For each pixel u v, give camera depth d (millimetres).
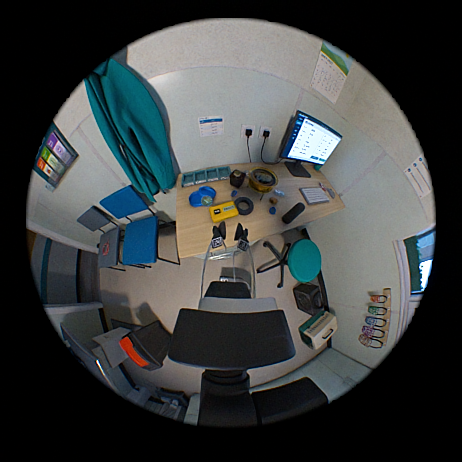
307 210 494
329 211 507
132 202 537
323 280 863
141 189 452
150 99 133
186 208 464
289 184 570
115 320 483
